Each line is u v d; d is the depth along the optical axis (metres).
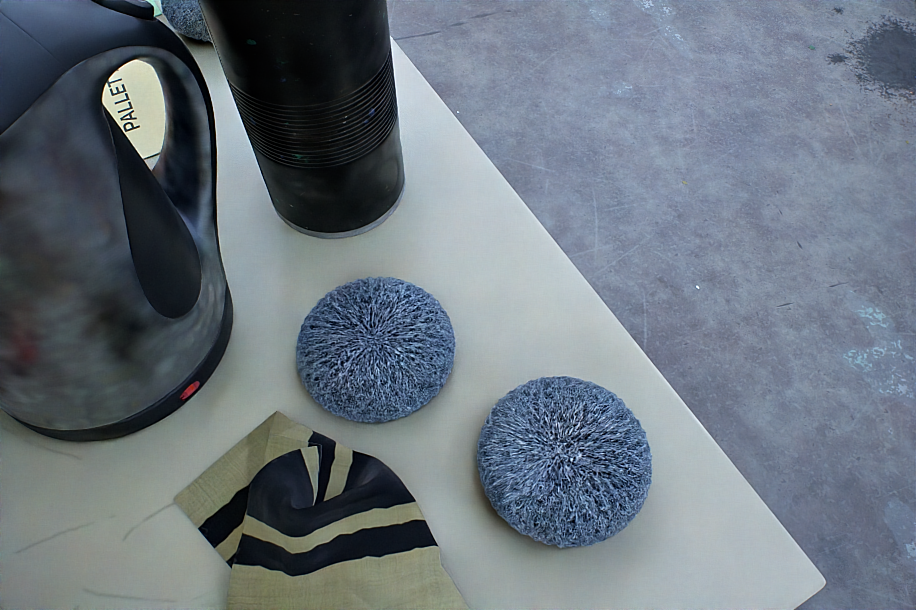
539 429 0.405
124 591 0.387
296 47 0.357
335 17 0.351
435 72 1.851
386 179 0.478
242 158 0.536
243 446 0.424
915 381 1.424
